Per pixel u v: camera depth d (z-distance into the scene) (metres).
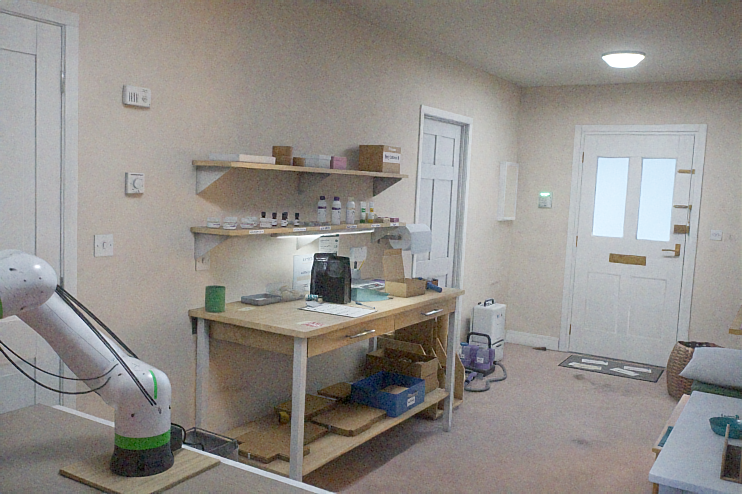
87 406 2.719
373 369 4.182
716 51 4.576
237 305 3.287
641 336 6.094
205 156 3.141
